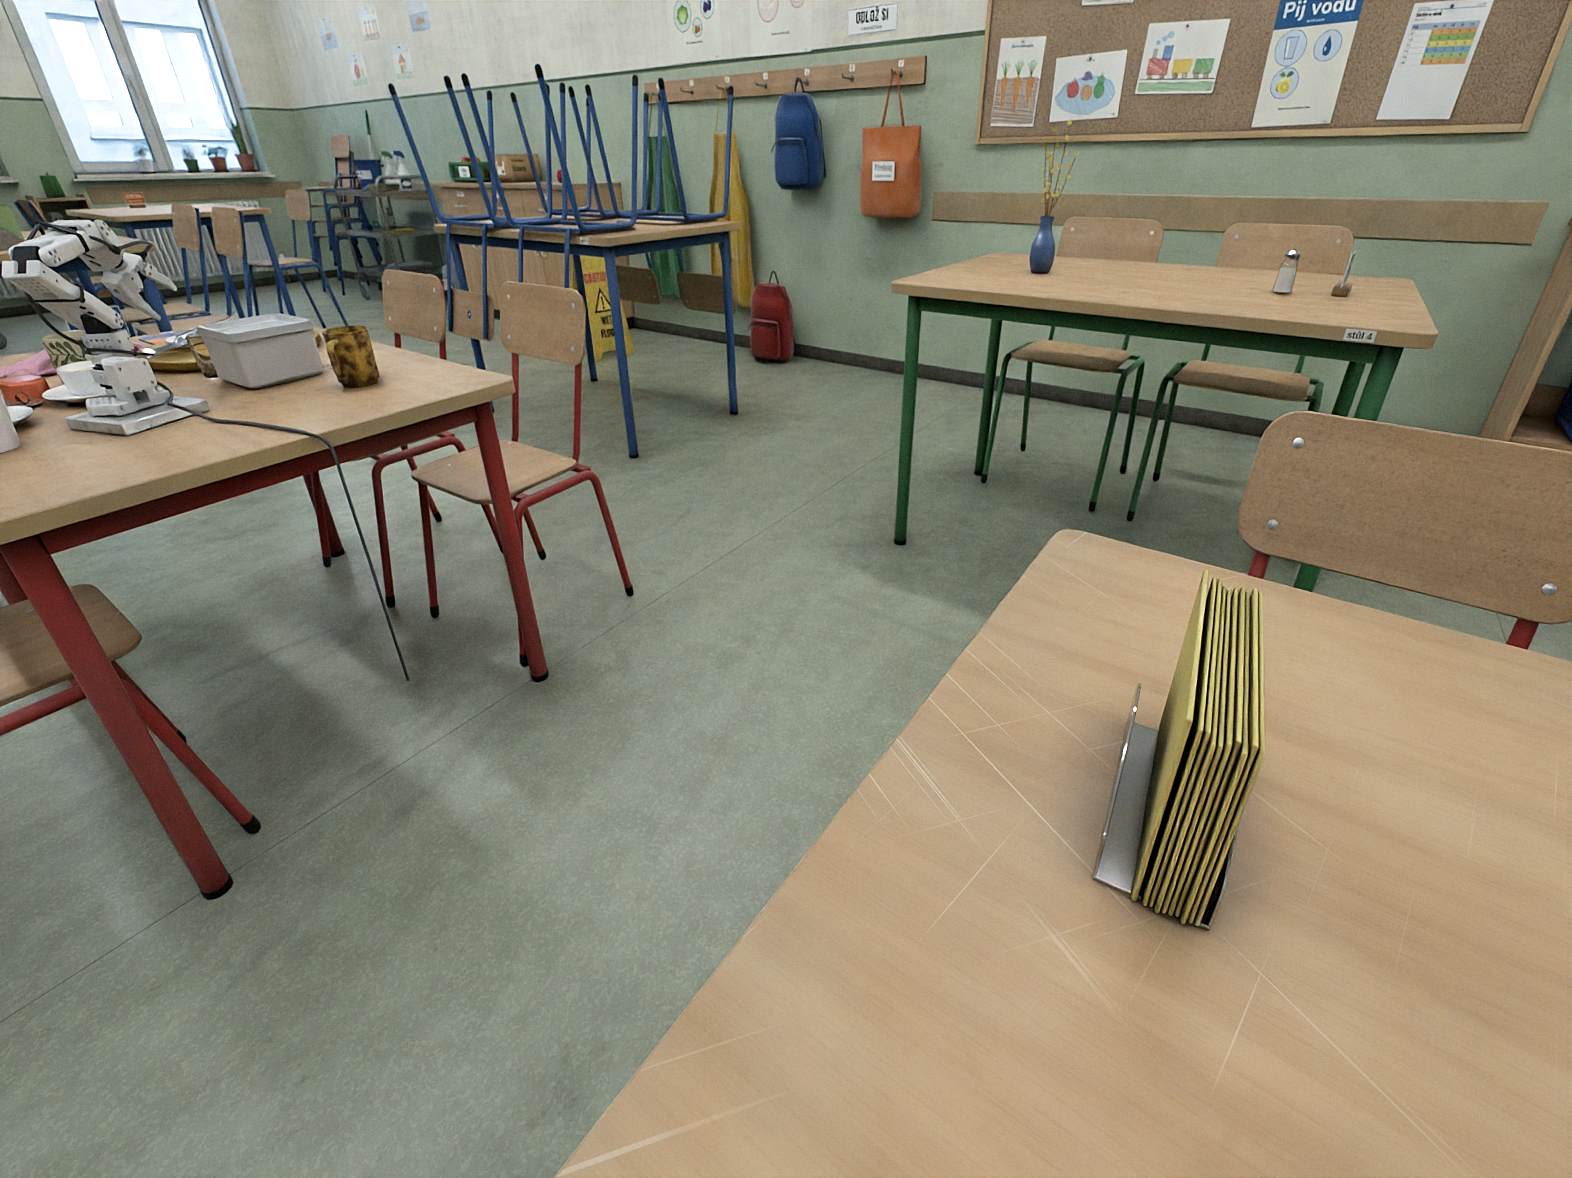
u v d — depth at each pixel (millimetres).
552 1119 899
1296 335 1388
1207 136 2758
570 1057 961
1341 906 390
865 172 3518
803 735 1493
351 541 2282
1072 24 2892
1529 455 713
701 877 1200
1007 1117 306
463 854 1244
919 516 2398
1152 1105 309
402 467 2834
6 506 871
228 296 3037
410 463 2261
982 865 415
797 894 400
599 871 1212
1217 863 356
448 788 1376
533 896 1172
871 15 3358
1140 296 1643
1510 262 2407
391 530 2348
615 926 1124
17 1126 898
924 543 2230
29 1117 906
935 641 1778
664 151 4311
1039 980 357
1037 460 2829
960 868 413
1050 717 524
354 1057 963
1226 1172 289
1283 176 2679
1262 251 2183
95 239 1105
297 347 1348
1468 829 434
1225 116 2709
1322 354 1413
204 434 1097
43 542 904
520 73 4902
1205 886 365
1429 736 503
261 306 6109
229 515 2462
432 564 1838
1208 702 348
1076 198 3120
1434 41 2320
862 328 4018
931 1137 300
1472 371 2564
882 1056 327
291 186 7115
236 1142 881
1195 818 351
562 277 4762
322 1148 875
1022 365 3545
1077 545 755
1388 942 372
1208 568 710
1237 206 2791
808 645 1769
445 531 2337
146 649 1783
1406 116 2419
